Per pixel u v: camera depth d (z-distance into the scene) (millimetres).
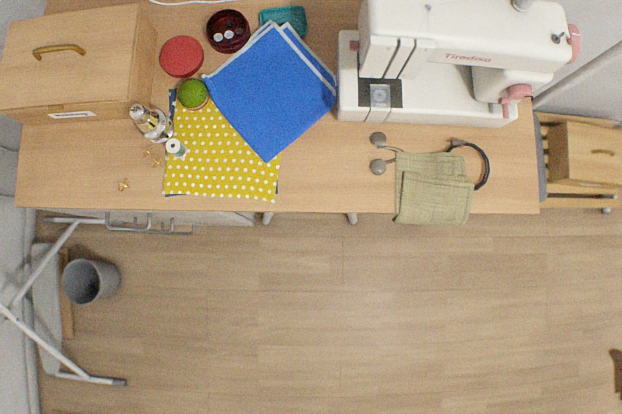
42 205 690
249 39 712
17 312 1304
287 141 698
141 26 641
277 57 715
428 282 1422
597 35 828
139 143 702
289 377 1385
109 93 601
